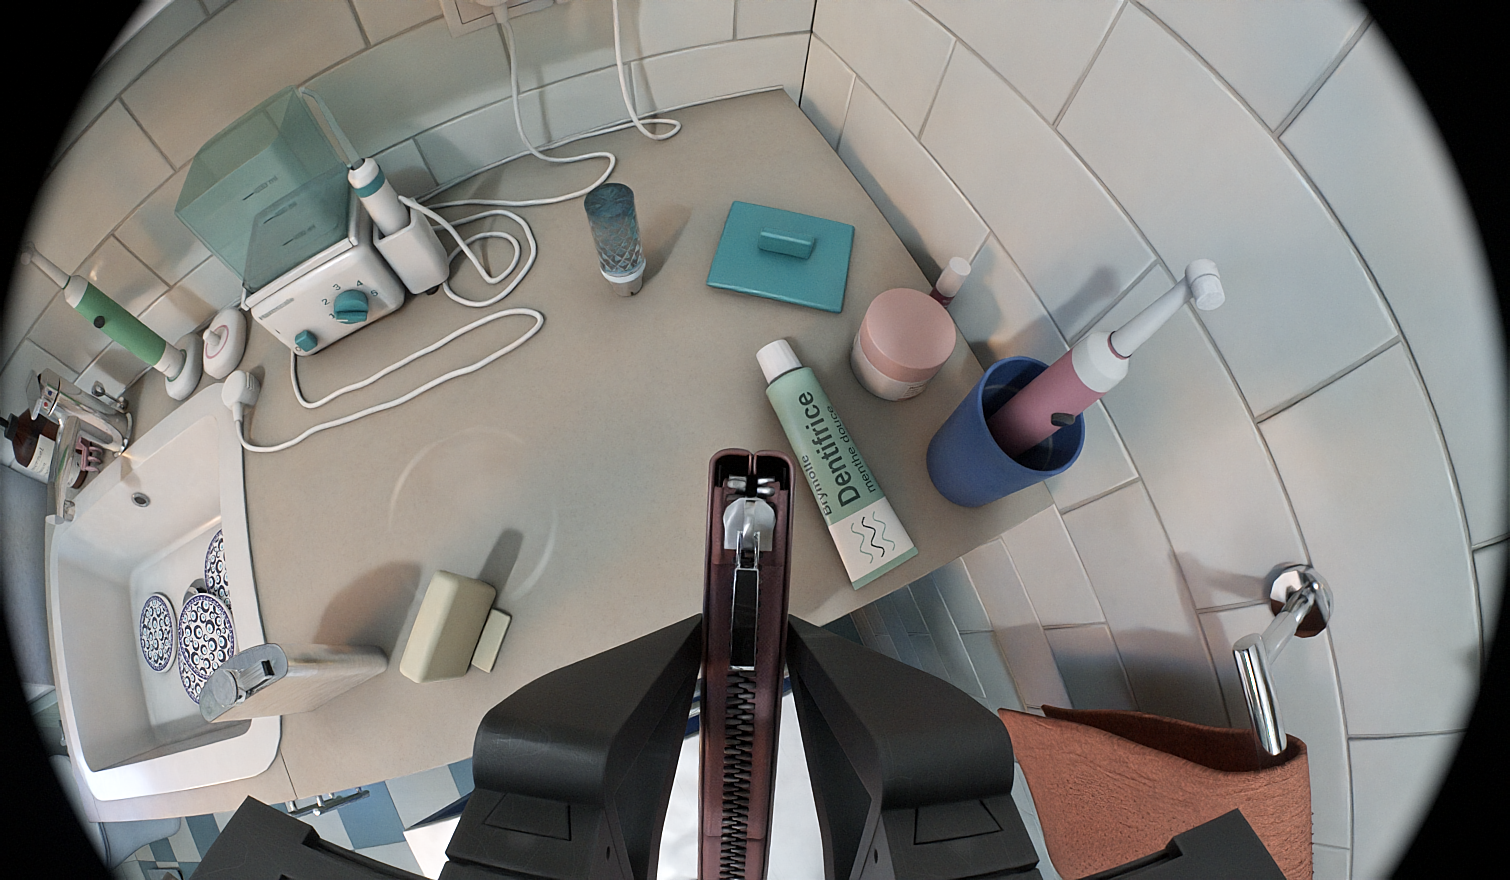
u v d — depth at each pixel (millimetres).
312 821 894
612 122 452
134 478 320
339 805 458
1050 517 411
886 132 410
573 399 366
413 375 365
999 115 288
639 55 393
